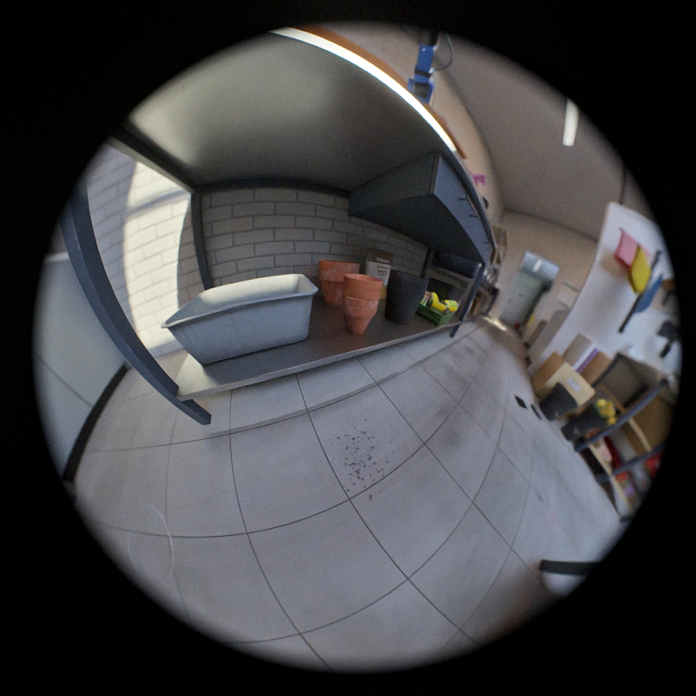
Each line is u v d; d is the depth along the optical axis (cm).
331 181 34.0
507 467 21.5
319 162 20.4
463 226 29.8
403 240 85.8
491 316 240.5
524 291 293.1
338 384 52.2
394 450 33.8
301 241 57.4
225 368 27.1
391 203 31.5
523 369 84.4
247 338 29.9
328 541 11.4
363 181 33.2
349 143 12.3
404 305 54.3
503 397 52.5
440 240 58.1
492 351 100.9
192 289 35.9
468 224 30.0
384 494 22.9
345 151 15.6
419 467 29.0
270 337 34.1
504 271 176.7
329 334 47.3
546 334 69.6
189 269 29.7
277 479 21.8
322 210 50.2
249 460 23.1
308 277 73.5
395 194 27.0
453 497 19.4
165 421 15.8
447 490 21.7
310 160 18.7
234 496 13.5
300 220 49.1
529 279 255.0
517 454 24.0
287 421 36.5
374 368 62.1
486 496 16.1
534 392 54.9
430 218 34.5
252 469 21.5
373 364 64.2
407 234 70.5
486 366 77.0
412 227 52.9
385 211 40.3
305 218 49.6
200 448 18.2
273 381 47.3
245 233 38.9
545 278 169.6
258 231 42.0
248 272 52.0
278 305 29.3
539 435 26.6
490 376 67.8
